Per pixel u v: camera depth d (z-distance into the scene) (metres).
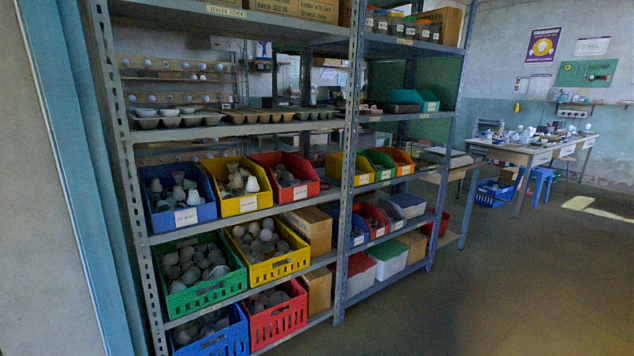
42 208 0.825
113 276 0.859
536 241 2.582
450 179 2.188
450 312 1.731
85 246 0.797
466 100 5.576
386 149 1.821
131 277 0.901
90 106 0.732
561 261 2.285
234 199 1.058
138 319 0.949
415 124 2.028
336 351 1.456
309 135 1.639
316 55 1.996
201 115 0.956
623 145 3.905
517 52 4.761
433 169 1.773
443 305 1.786
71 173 0.736
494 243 2.530
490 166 5.123
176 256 1.302
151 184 1.116
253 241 1.407
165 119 0.881
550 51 4.402
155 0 0.759
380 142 4.958
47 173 0.811
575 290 1.952
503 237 2.638
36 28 0.633
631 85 3.763
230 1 0.891
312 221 1.392
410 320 1.664
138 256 0.904
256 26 1.141
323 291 1.514
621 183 3.975
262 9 0.970
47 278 0.877
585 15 4.023
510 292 1.916
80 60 0.698
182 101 2.862
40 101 0.764
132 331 0.948
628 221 3.038
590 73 4.061
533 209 3.287
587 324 1.667
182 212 0.959
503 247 2.469
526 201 3.523
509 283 2.007
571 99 4.282
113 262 0.849
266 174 1.240
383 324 1.631
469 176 4.492
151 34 2.701
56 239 0.864
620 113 3.883
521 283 2.010
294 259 1.286
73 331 0.957
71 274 0.910
